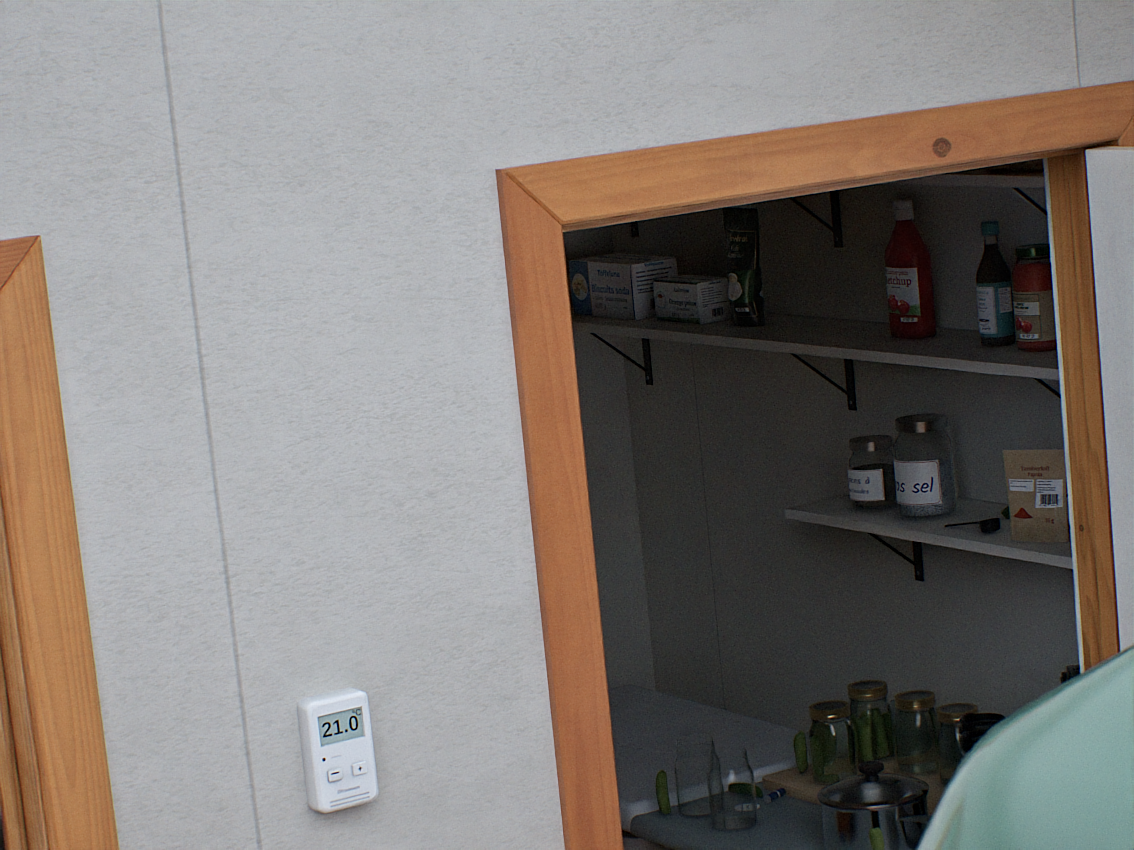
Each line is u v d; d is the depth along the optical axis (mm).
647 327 5726
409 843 3368
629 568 6286
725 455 5981
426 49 3296
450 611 3371
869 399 5555
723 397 5953
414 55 3288
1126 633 3880
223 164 3180
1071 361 3951
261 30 3190
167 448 3174
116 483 3147
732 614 6054
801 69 3560
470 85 3328
